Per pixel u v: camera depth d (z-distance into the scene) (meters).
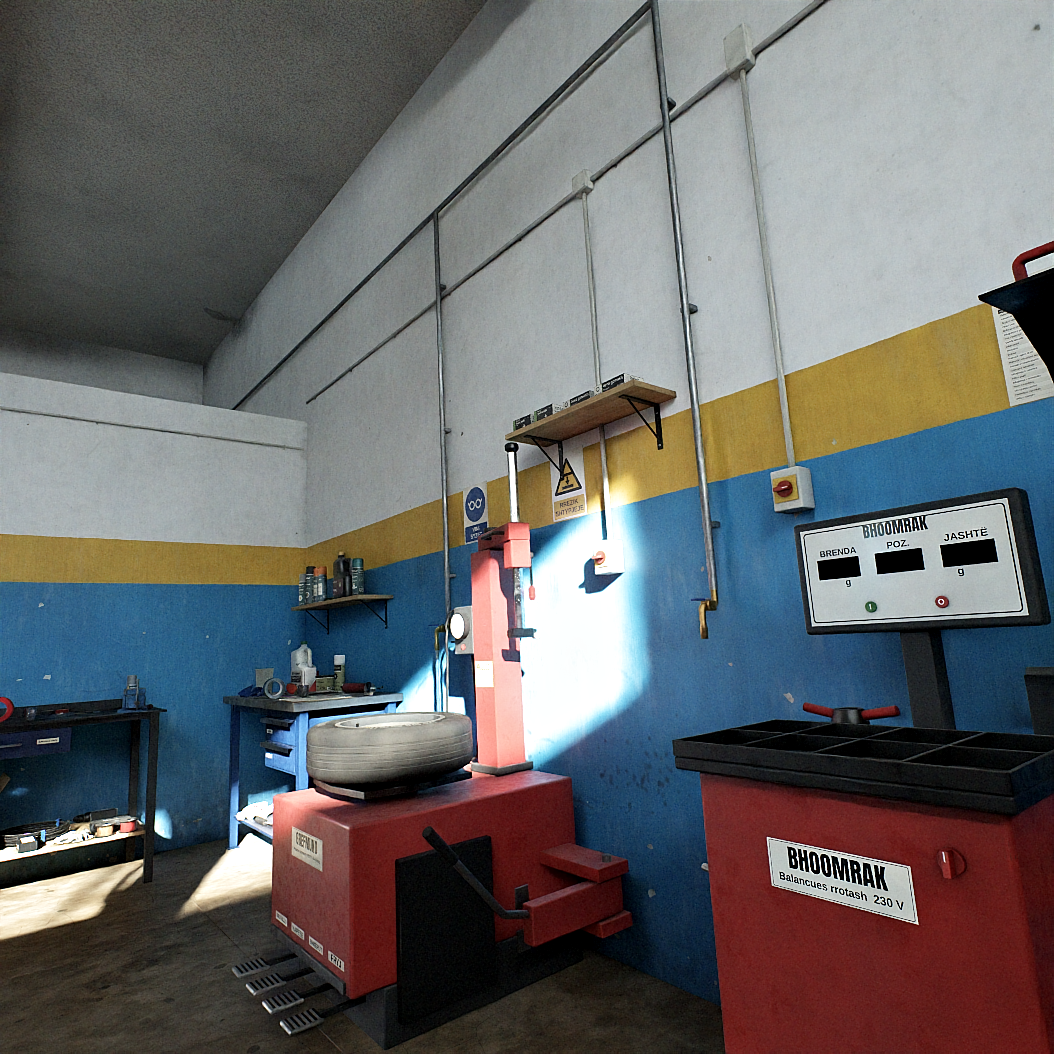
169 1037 2.063
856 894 1.078
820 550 1.569
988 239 1.659
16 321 6.573
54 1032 2.125
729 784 1.269
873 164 1.894
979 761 1.091
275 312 5.887
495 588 2.776
